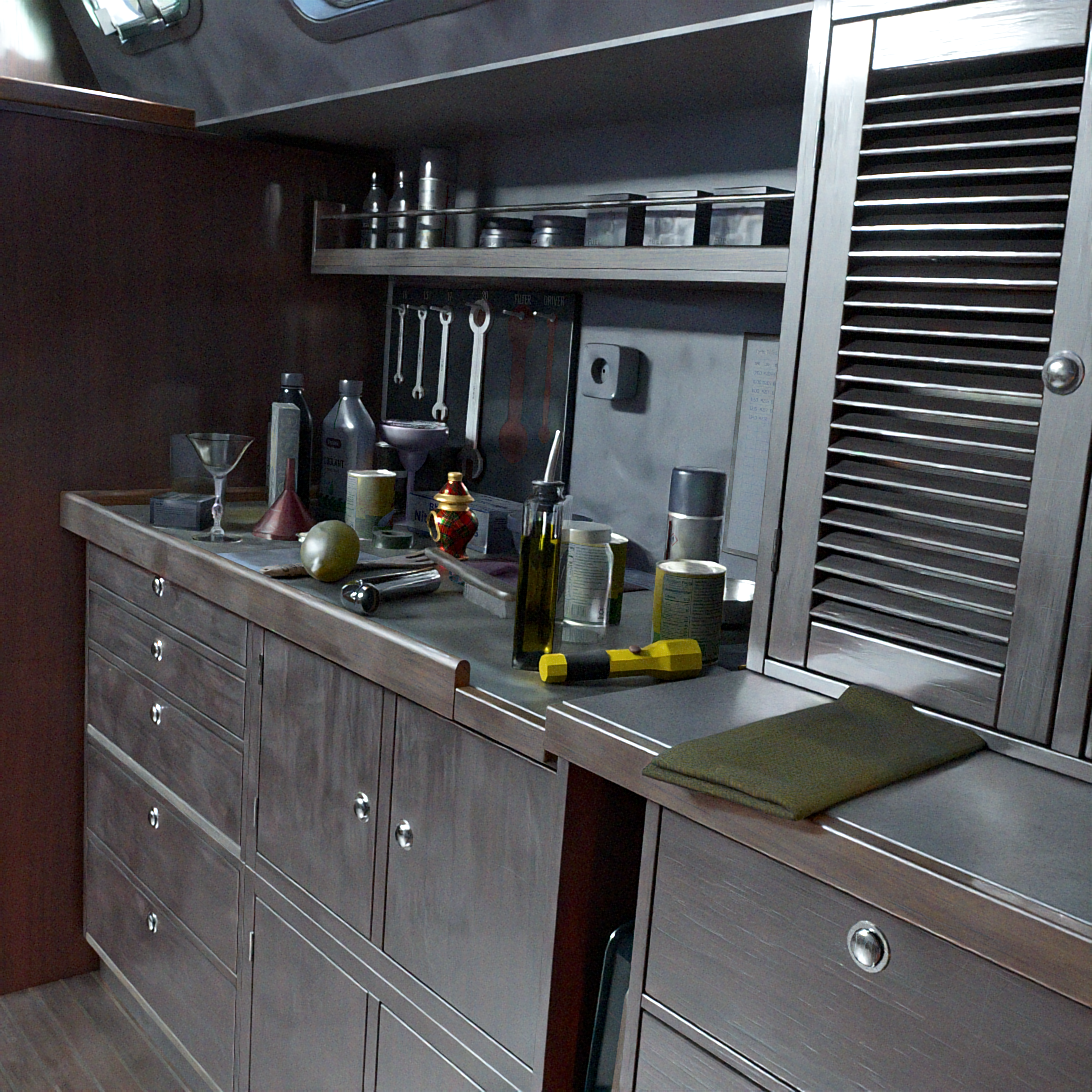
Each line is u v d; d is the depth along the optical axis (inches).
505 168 81.87
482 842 48.43
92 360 80.41
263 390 88.49
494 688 46.87
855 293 41.93
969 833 31.59
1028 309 36.69
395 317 91.77
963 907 28.54
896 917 30.85
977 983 29.14
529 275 69.31
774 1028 34.11
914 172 39.52
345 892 56.99
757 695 42.85
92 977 87.08
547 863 45.34
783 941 33.73
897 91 40.12
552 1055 42.41
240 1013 66.59
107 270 80.00
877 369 41.40
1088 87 34.93
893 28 39.81
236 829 65.70
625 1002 40.61
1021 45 36.45
